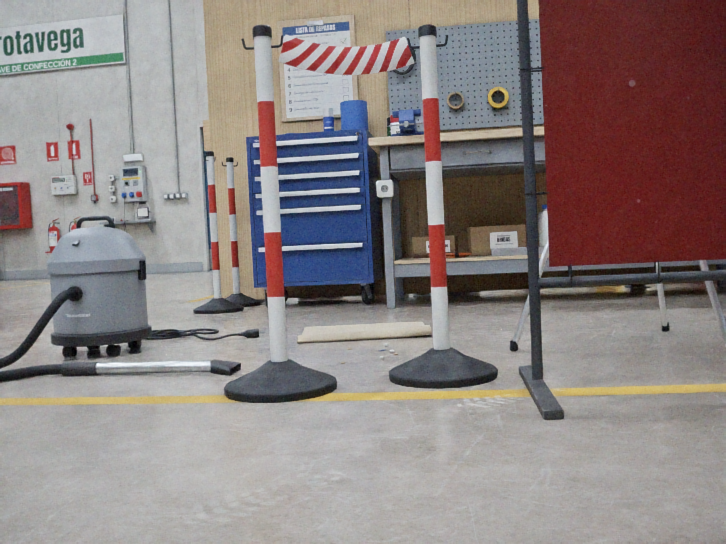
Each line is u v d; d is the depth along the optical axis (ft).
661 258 5.154
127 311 8.197
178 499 3.407
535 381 5.403
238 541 2.889
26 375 6.918
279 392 5.425
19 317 13.974
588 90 5.160
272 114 5.728
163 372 6.858
